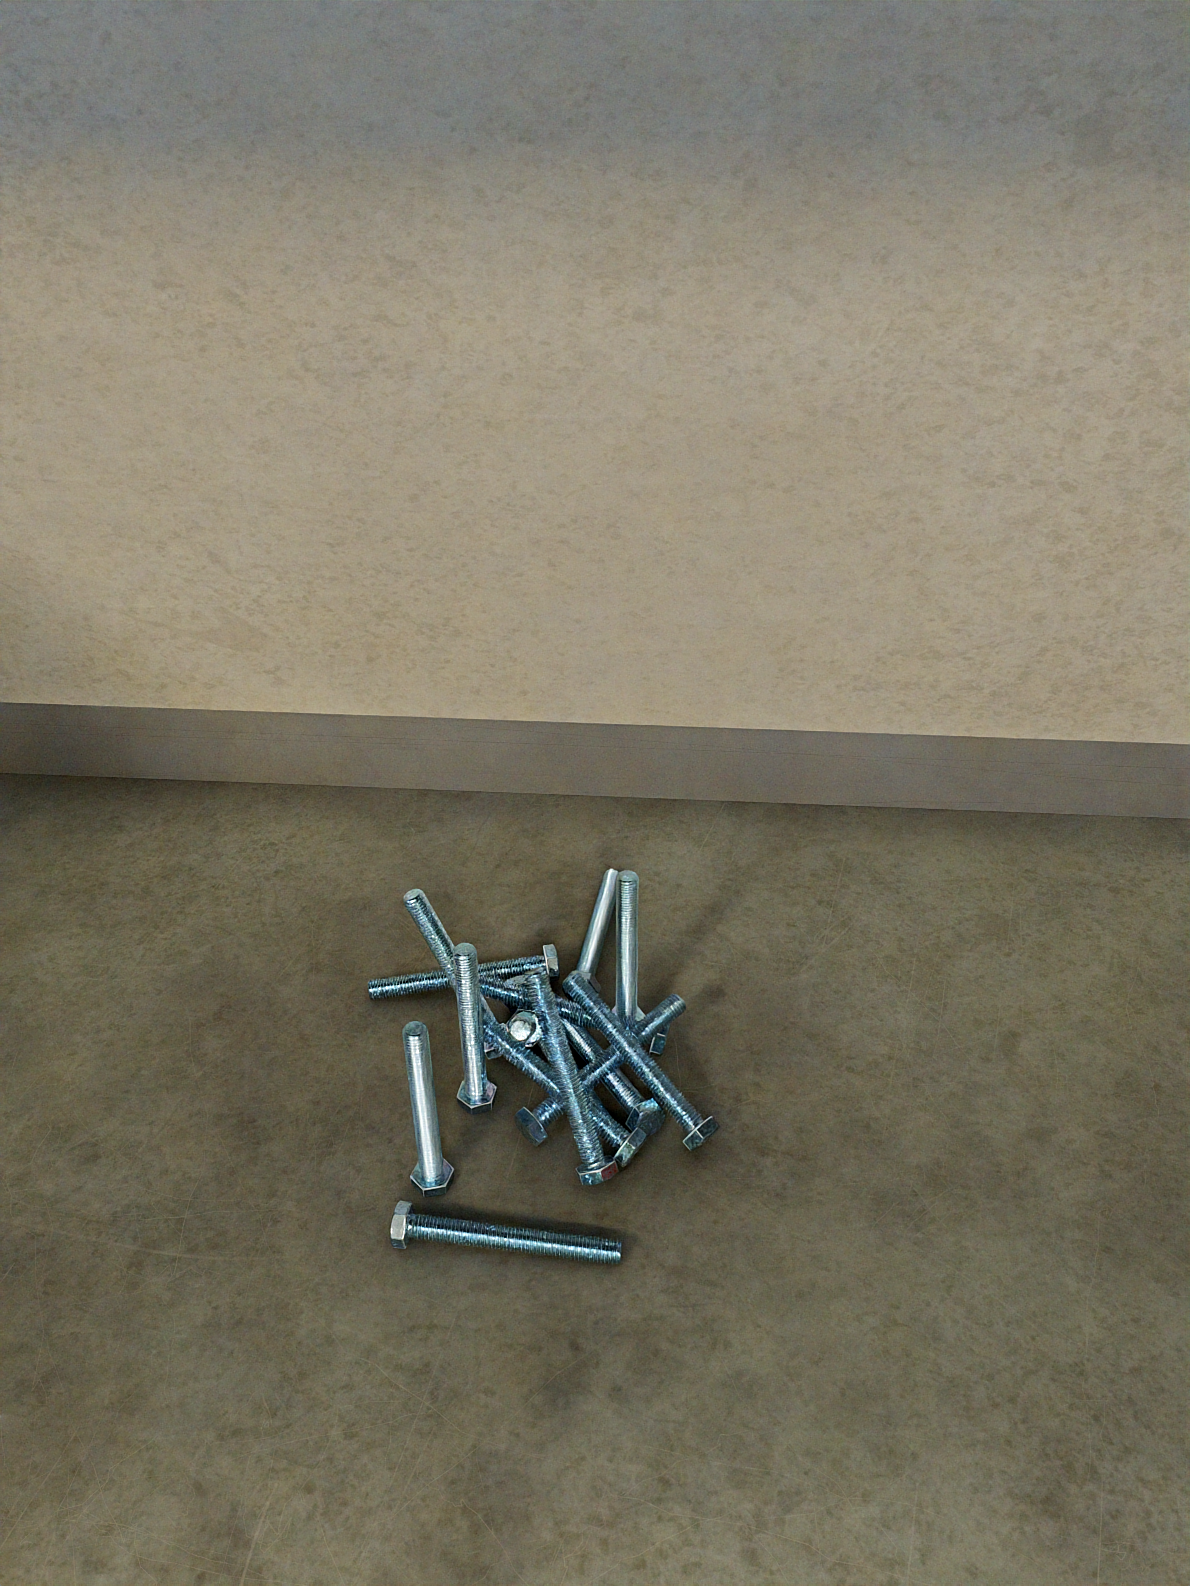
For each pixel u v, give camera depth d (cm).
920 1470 49.8
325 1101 63.5
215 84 60.5
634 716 78.1
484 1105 62.6
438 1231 56.6
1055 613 72.4
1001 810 80.0
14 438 70.9
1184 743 76.5
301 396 68.5
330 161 62.0
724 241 62.7
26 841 78.6
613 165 61.2
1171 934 71.8
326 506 71.9
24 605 76.7
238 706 79.6
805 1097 63.4
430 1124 57.1
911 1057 65.3
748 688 76.4
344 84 60.1
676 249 63.1
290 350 67.2
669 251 63.2
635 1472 49.9
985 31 57.2
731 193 61.5
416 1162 60.7
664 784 80.7
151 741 81.6
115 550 74.3
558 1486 49.5
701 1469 49.9
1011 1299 55.2
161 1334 54.3
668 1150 61.1
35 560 75.0
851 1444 50.6
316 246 64.2
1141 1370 52.8
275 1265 56.7
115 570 75.0
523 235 63.2
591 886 75.1
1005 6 56.6
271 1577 47.1
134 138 62.0
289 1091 64.0
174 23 59.2
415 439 69.4
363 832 79.0
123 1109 63.2
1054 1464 50.0
